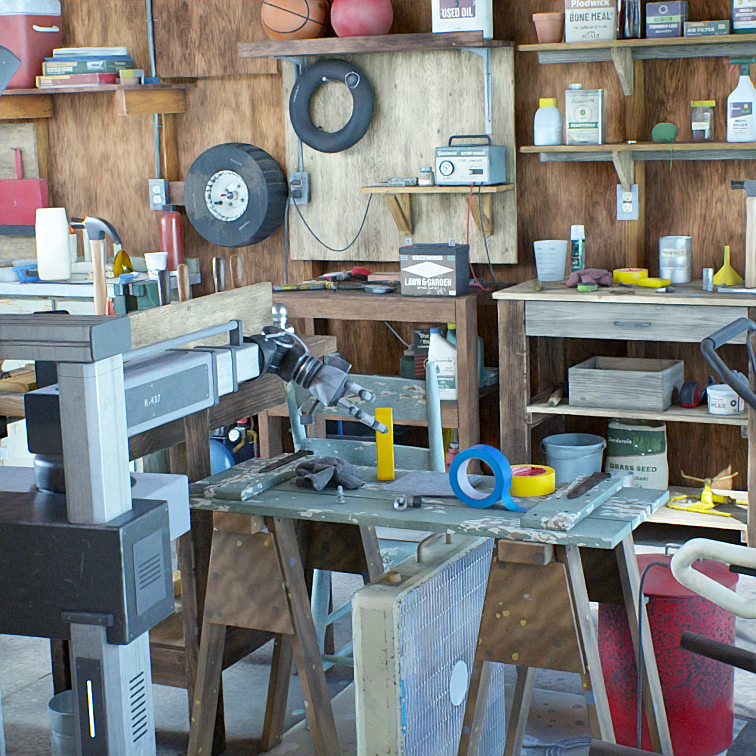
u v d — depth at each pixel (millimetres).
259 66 5594
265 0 5283
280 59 5662
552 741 3487
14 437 5839
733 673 3414
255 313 3474
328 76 5410
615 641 3375
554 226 5307
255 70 5604
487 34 5035
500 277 5428
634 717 3365
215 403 2641
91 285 5603
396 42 5034
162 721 3678
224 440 5450
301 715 3685
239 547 3021
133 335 3060
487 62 5199
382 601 2871
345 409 2859
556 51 5082
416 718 2948
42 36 5775
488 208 5273
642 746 3365
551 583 2738
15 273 5791
